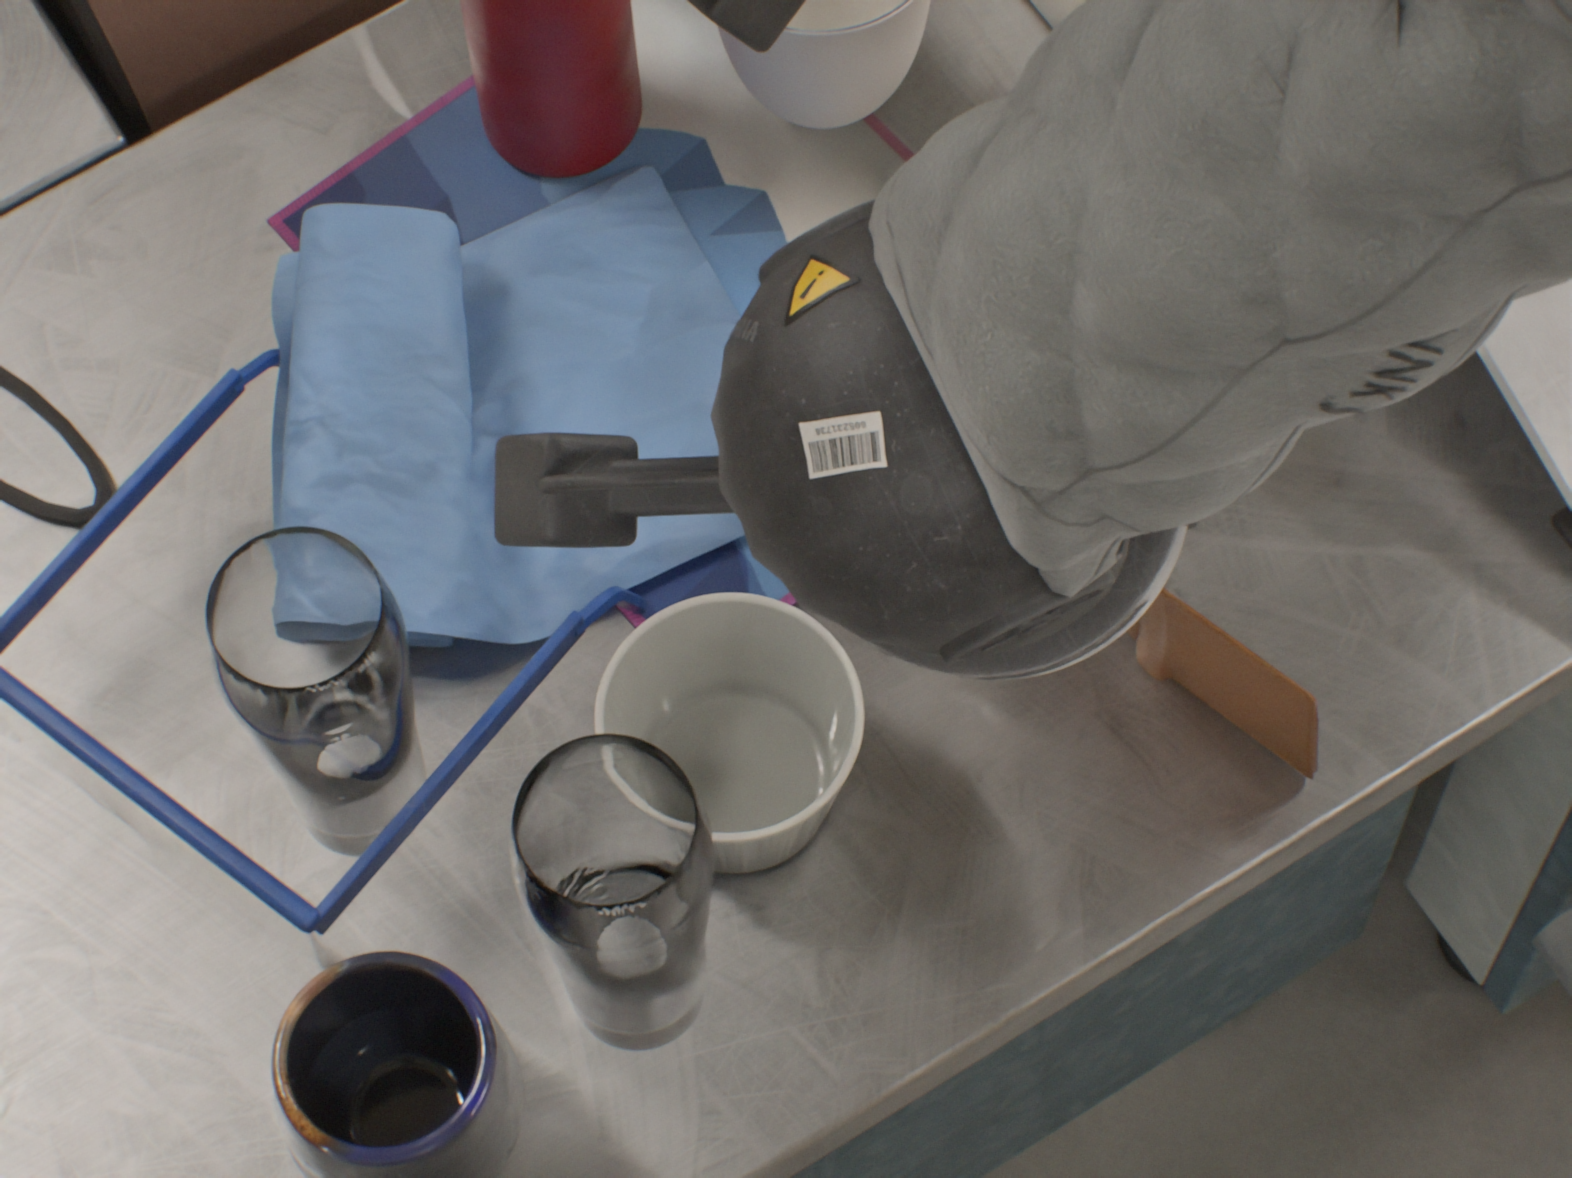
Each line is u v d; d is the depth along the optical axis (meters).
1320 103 0.432
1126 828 1.080
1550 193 0.427
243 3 1.241
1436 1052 1.961
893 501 0.569
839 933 1.068
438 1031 1.040
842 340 0.571
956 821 1.083
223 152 1.192
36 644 1.115
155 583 1.123
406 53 1.207
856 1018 1.056
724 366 0.598
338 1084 1.037
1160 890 1.071
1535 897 1.728
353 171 1.184
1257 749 1.090
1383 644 1.105
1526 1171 1.930
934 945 1.066
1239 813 1.082
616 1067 1.051
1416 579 1.114
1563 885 1.686
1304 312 0.465
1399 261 0.447
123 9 1.225
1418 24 0.416
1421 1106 1.948
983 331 0.518
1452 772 1.743
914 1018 1.056
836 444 0.570
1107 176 0.480
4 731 1.102
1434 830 1.809
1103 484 0.533
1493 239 0.440
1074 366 0.507
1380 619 1.108
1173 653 1.067
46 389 1.154
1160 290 0.475
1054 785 1.087
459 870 1.079
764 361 0.580
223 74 1.249
